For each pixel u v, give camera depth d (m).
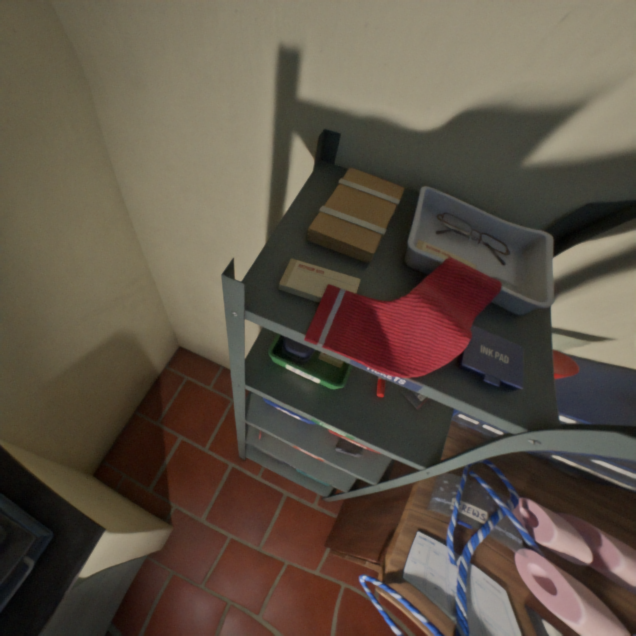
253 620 1.174
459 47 0.384
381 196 0.504
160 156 0.772
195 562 1.295
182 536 1.353
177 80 0.579
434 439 0.611
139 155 0.799
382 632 1.170
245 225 0.829
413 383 0.382
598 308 0.559
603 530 0.695
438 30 0.382
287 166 0.644
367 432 0.622
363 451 0.868
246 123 0.606
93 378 1.205
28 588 0.627
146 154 0.786
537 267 0.430
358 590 1.220
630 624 0.646
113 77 0.623
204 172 0.753
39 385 0.953
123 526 0.843
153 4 0.493
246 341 1.369
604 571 0.632
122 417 1.539
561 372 0.567
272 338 0.724
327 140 0.555
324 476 1.094
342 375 0.659
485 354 0.377
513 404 0.358
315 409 0.645
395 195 0.509
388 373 0.382
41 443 1.047
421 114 0.442
